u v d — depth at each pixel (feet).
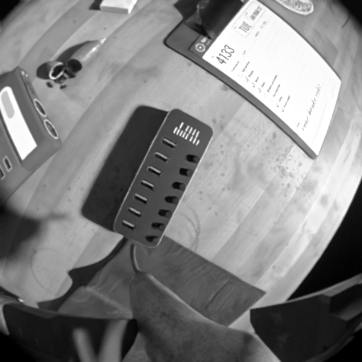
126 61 0.660
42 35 0.577
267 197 0.801
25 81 0.528
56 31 0.588
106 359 0.214
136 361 0.795
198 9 0.625
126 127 0.687
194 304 0.796
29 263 0.667
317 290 4.837
